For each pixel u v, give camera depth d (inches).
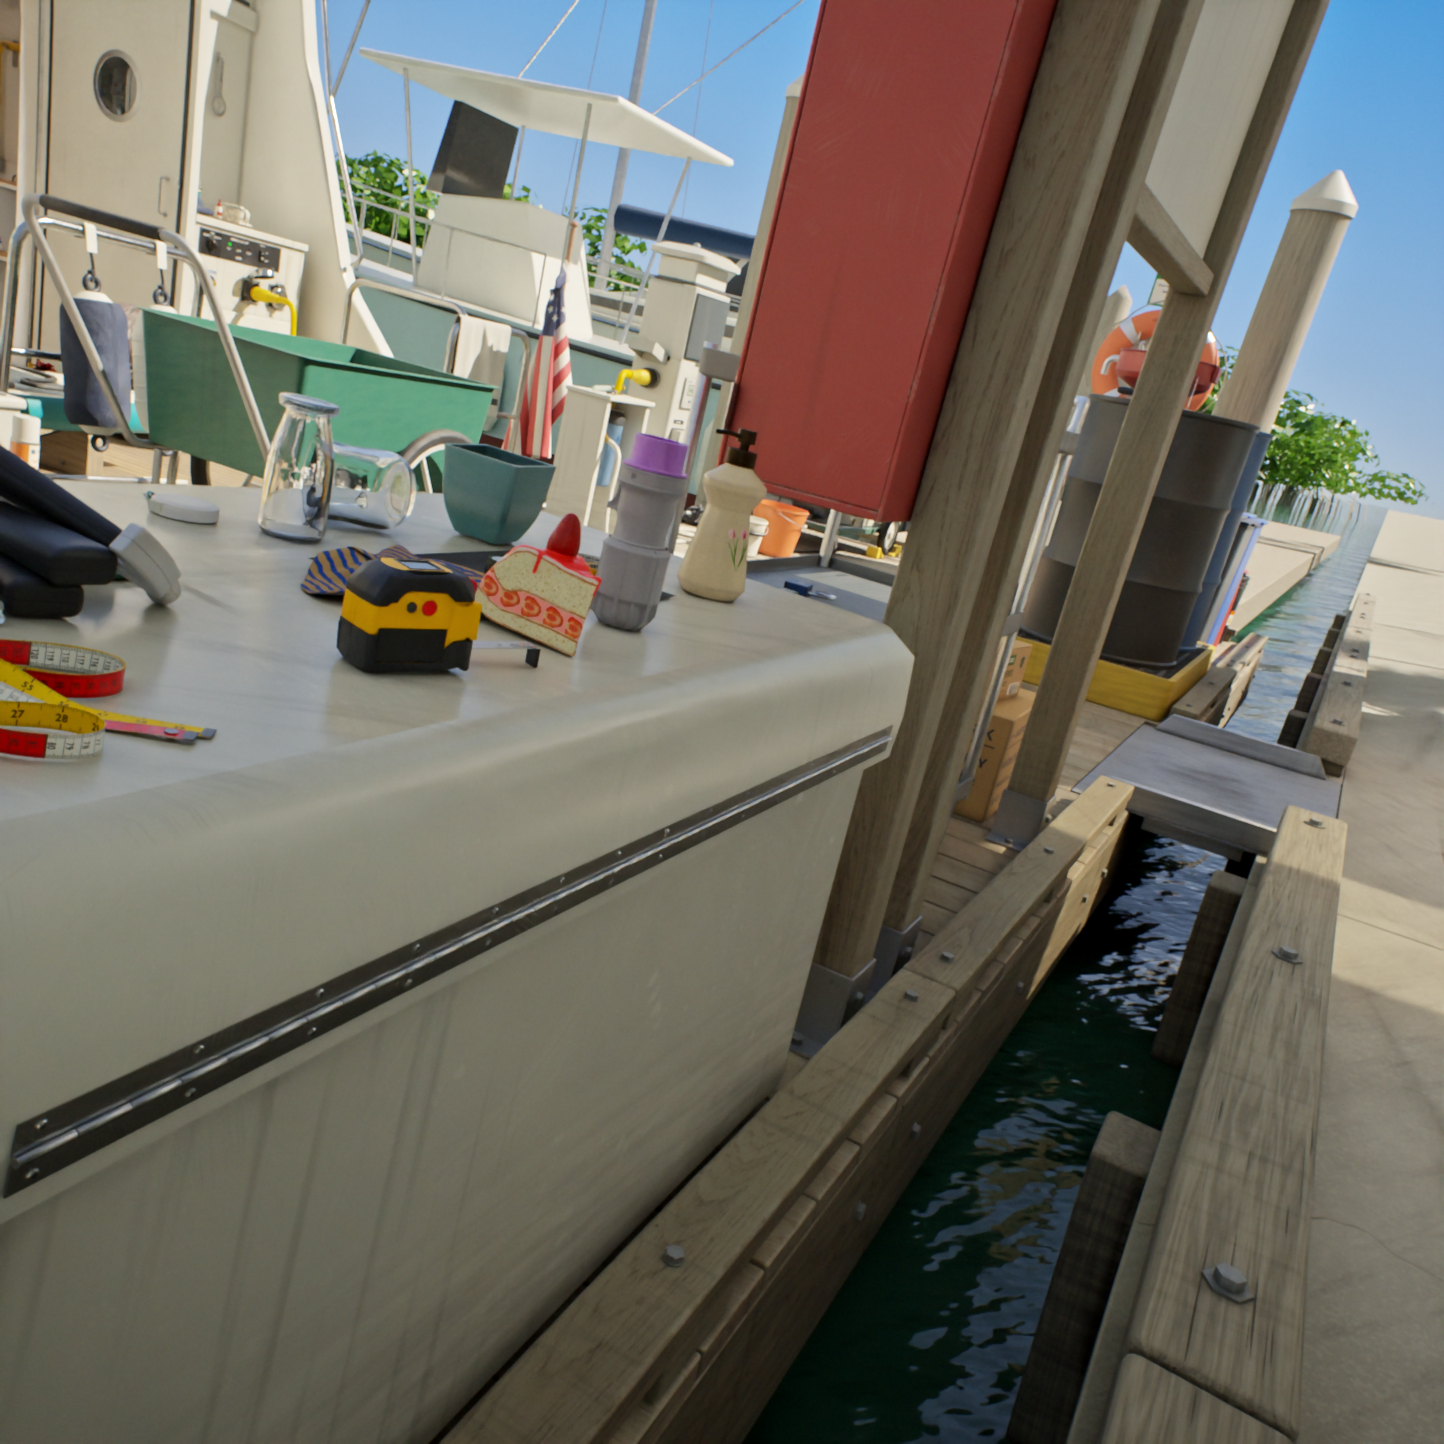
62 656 28.29
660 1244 48.60
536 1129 40.69
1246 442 182.25
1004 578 72.72
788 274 62.36
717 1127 57.71
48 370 244.94
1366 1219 68.86
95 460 175.29
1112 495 107.41
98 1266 25.30
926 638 66.10
